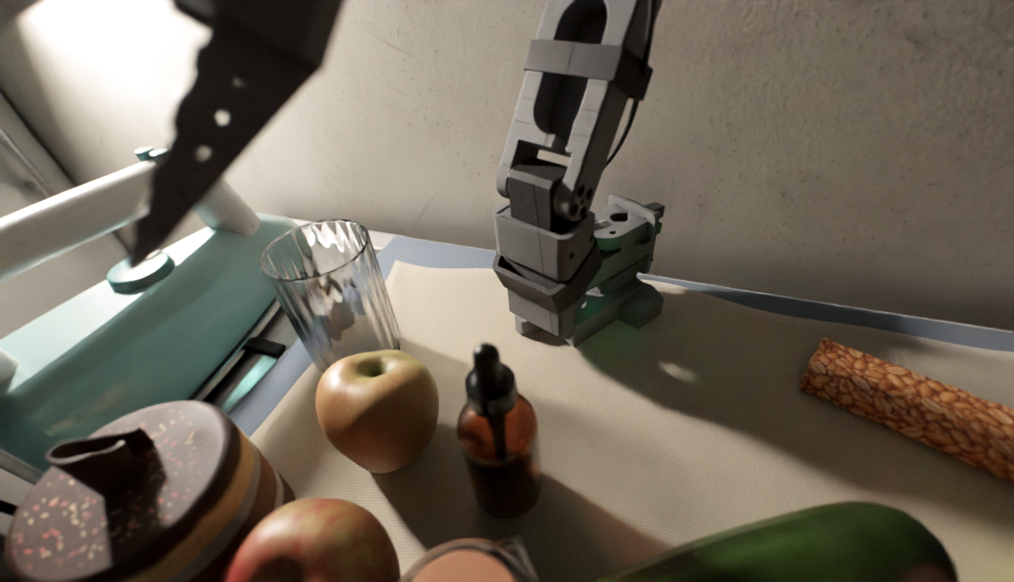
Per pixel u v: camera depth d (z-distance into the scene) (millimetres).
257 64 101
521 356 324
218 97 100
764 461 252
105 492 179
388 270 416
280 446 283
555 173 231
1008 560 209
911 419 250
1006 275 311
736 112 302
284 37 97
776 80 282
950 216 299
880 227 318
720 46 281
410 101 382
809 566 171
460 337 343
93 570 162
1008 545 213
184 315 320
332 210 507
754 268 372
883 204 307
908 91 264
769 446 259
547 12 225
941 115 266
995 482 235
